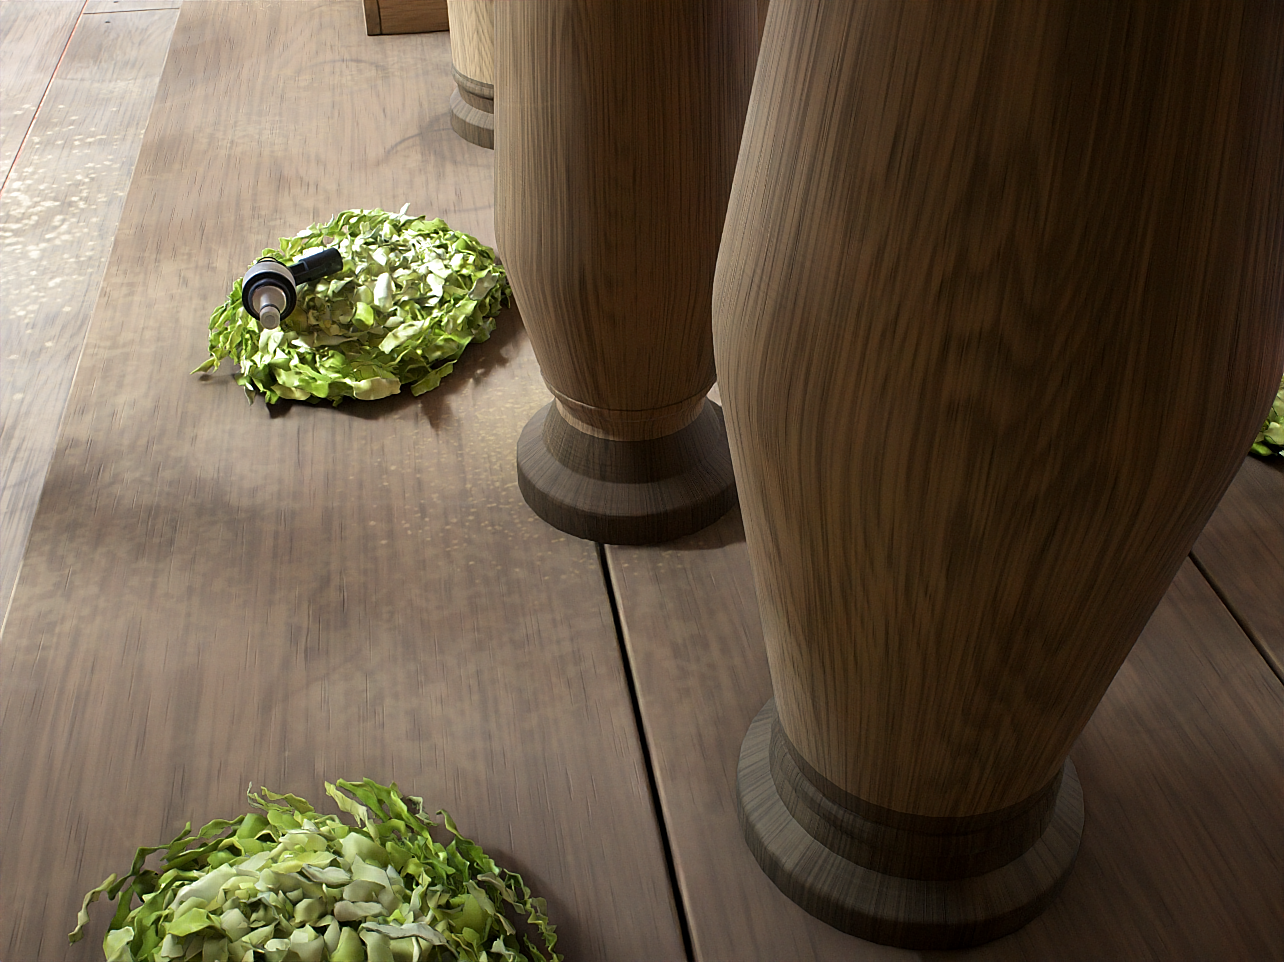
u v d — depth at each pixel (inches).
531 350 22.09
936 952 13.44
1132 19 7.89
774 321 9.90
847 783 12.87
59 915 13.85
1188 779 15.11
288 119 29.38
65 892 14.07
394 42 32.90
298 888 13.16
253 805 14.64
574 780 15.16
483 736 15.68
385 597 17.53
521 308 17.15
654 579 17.75
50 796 15.05
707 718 15.87
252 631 17.06
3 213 41.13
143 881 13.73
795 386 9.88
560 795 15.00
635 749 15.51
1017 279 8.70
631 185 15.15
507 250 16.49
